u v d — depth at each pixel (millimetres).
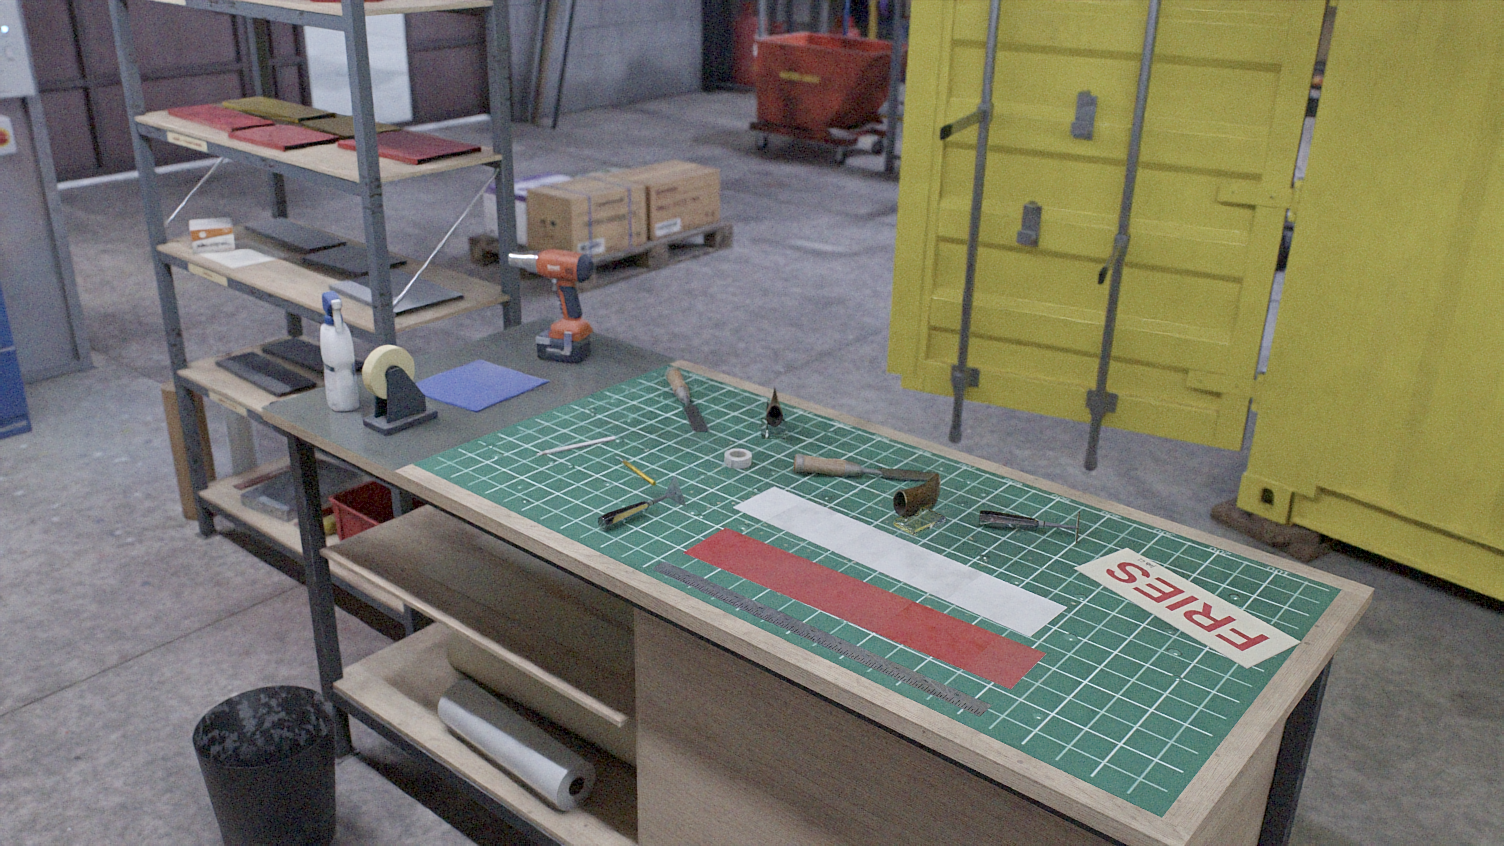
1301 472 3941
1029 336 4288
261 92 3726
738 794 2145
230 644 3448
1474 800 2973
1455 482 3627
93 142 8104
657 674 2190
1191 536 2239
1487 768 3081
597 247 6347
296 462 2712
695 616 1968
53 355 5139
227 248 3560
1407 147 3472
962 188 4235
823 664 1857
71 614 3567
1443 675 3436
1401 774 3053
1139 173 3974
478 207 7789
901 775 1883
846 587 2054
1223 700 1797
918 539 2207
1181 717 1759
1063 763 1663
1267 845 2281
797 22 12561
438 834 2797
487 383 2814
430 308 3154
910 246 4340
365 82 2772
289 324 4021
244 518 3767
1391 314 3640
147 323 5763
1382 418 3752
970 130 4124
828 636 1923
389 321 2993
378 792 2918
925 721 1739
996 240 4217
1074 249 4118
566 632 2525
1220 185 3843
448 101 10118
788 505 2312
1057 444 4762
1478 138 3366
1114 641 1928
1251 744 1708
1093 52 3888
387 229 7289
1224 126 3816
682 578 2069
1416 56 3397
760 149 9539
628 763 2654
